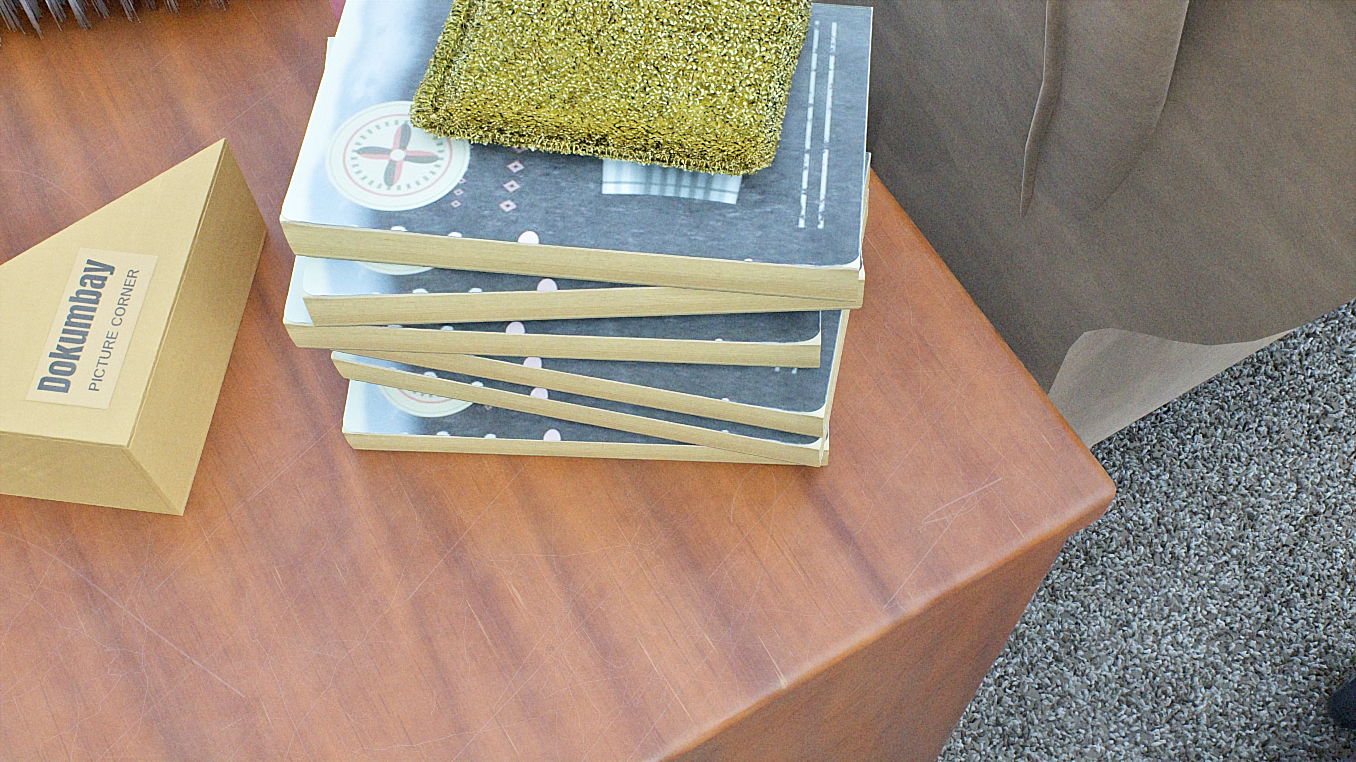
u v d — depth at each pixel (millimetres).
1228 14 603
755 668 552
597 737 542
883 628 561
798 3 509
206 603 565
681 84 485
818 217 482
